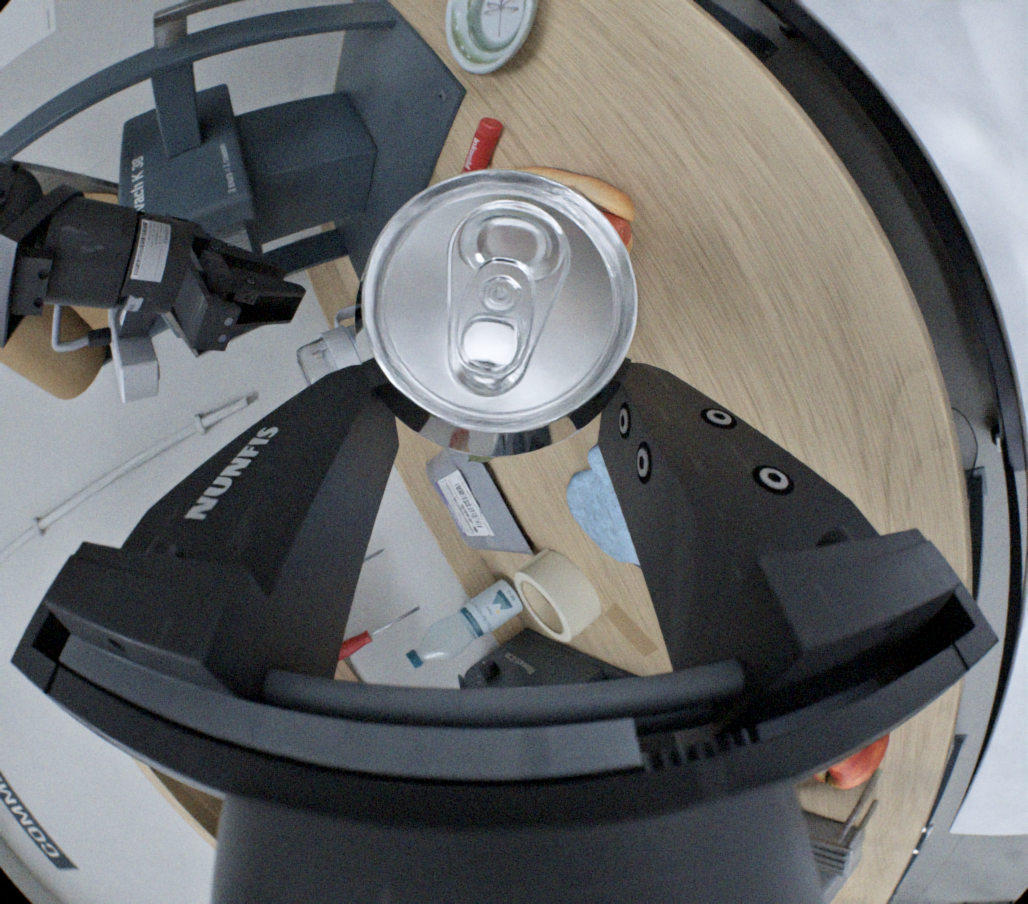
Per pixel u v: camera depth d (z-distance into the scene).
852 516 0.054
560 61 0.175
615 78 0.159
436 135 0.289
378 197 0.432
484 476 0.514
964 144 0.056
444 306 0.077
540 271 0.078
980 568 0.398
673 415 0.080
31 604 0.341
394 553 0.714
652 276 0.213
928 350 0.109
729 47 0.108
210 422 0.597
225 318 0.164
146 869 0.245
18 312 0.079
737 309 0.180
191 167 0.247
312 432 0.072
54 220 0.080
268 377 0.673
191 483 0.058
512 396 0.079
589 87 0.173
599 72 0.163
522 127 0.226
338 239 0.609
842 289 0.132
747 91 0.116
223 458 0.064
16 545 0.338
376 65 0.301
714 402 0.087
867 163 0.542
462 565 0.736
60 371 0.300
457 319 0.076
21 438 0.390
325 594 0.058
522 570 0.464
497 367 0.077
